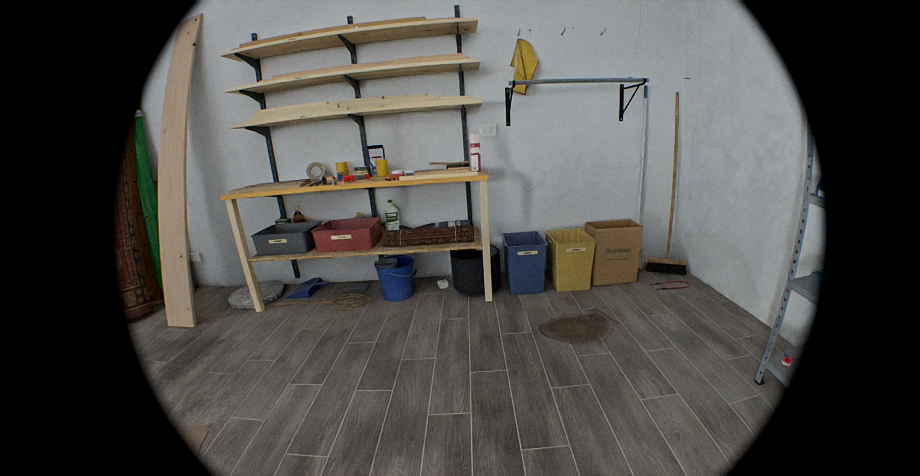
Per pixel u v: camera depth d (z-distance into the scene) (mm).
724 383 1180
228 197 1792
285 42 1748
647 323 1674
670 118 2147
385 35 1870
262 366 1498
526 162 2232
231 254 2408
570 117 2145
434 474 952
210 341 1704
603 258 2093
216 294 2338
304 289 2369
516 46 1968
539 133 2175
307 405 1253
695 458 885
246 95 2031
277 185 1859
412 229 2047
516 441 1058
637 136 2184
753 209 1593
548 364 1438
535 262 2028
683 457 901
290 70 2024
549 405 1205
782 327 1382
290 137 2156
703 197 2021
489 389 1315
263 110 1927
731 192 1754
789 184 1325
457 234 1978
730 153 1734
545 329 1708
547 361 1459
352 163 2218
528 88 2088
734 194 1731
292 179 2243
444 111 2126
